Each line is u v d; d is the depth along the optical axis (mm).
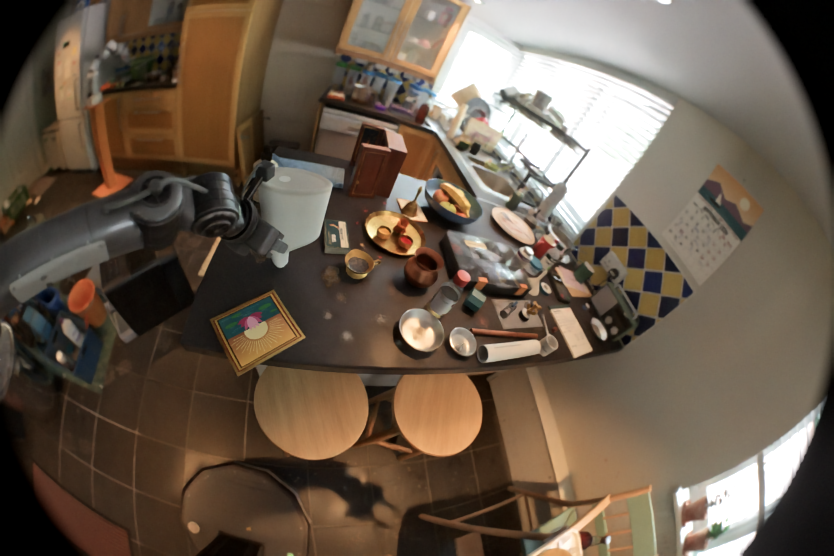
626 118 942
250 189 319
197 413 830
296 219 425
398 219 820
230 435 848
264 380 576
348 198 801
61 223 76
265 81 1733
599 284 1036
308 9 1307
